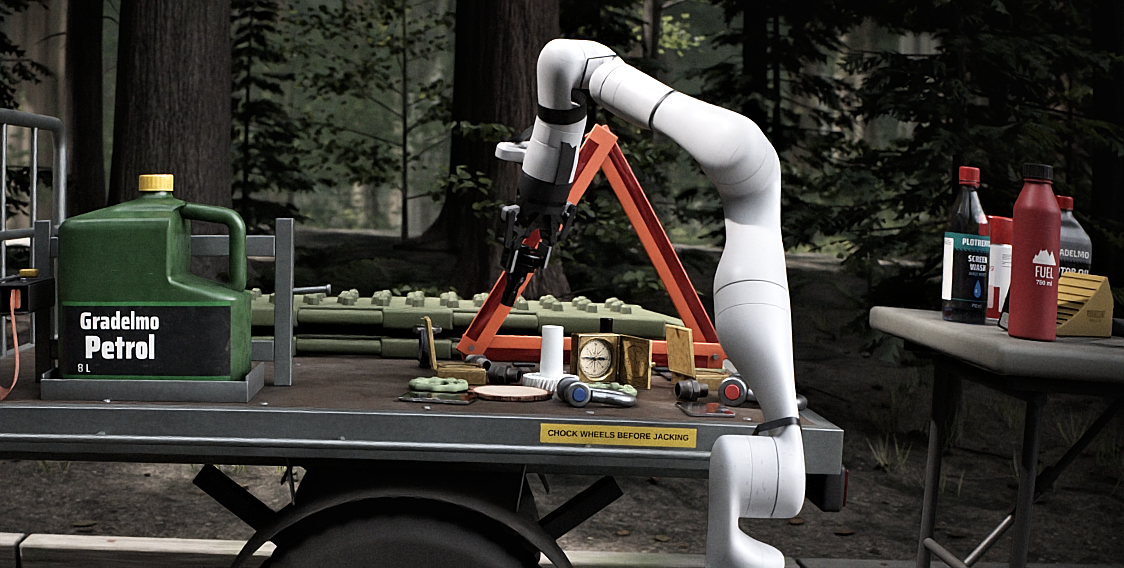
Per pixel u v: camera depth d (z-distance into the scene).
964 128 4.630
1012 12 4.669
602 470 1.927
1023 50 4.027
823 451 1.704
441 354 2.292
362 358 2.300
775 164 1.606
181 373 1.801
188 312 1.782
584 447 1.689
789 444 1.467
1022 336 1.734
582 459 1.723
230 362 1.806
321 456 1.740
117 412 1.741
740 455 1.462
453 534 1.775
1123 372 1.633
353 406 1.779
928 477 2.176
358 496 1.758
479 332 2.169
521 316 2.277
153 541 3.105
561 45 1.768
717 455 1.480
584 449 1.686
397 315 2.282
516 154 1.910
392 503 1.841
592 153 2.100
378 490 1.766
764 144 1.578
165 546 3.063
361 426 1.729
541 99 1.832
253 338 2.303
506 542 1.826
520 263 1.965
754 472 1.456
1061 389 1.702
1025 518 1.775
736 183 1.598
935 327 1.892
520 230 1.932
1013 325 1.746
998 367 1.649
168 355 1.796
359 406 1.780
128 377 1.805
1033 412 1.742
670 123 1.639
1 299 1.812
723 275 1.553
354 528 1.781
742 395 1.854
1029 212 1.692
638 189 2.125
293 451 1.741
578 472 1.930
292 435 1.736
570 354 2.052
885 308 2.165
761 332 1.507
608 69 1.731
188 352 1.794
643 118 1.684
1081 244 2.058
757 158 1.571
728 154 1.570
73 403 1.780
